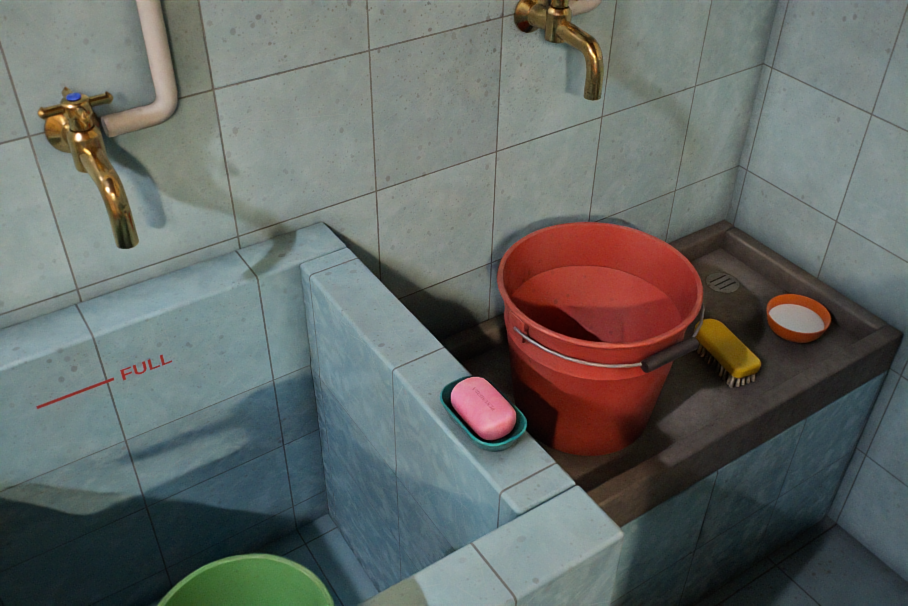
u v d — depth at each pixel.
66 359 1.025
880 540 1.714
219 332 1.127
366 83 1.134
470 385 0.917
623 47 1.353
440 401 0.952
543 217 1.460
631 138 1.476
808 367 1.493
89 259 1.053
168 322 1.076
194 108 1.024
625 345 1.153
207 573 0.681
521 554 0.805
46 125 0.938
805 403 1.427
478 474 0.888
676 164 1.582
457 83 1.215
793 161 1.582
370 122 1.170
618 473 1.315
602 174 1.485
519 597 0.775
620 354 1.173
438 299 1.426
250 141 1.087
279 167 1.130
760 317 1.591
